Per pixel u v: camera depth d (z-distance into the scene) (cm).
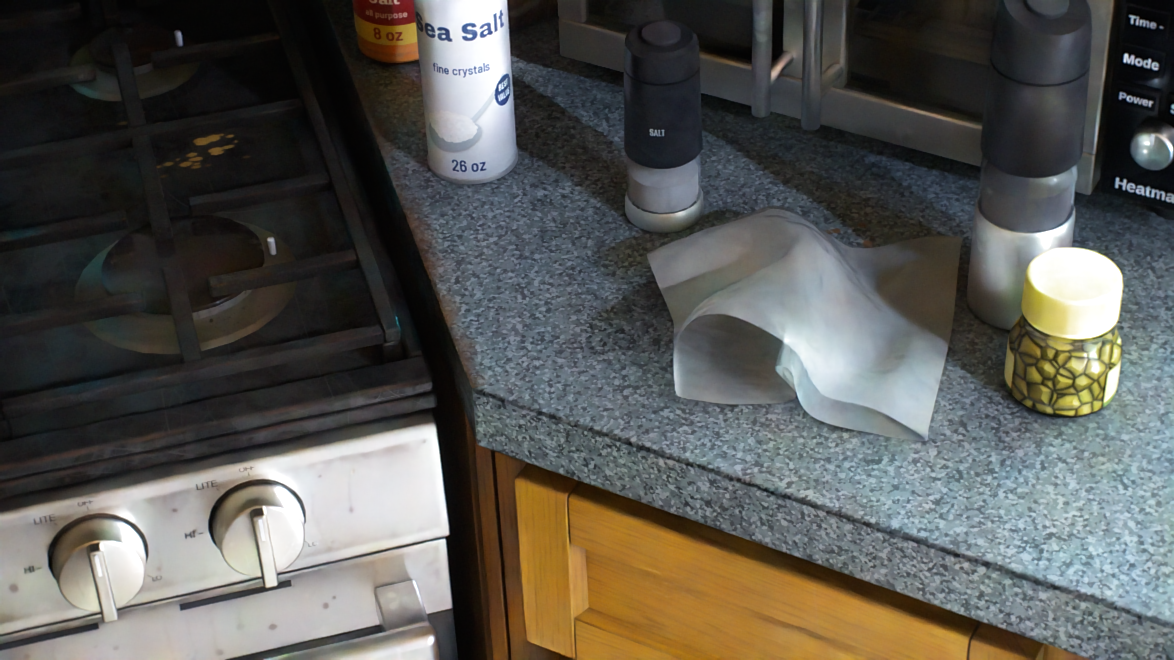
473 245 142.4
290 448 135.7
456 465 149.4
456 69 142.4
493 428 132.6
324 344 136.3
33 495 133.3
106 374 139.7
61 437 133.4
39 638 139.6
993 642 124.3
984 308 133.8
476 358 133.7
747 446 126.7
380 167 153.0
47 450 132.5
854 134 150.5
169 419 134.3
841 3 140.6
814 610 129.5
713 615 135.3
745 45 150.2
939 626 125.4
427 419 137.3
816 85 139.9
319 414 135.6
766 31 139.4
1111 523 120.7
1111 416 127.5
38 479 132.7
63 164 158.0
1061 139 125.7
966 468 124.5
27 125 162.1
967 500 122.5
